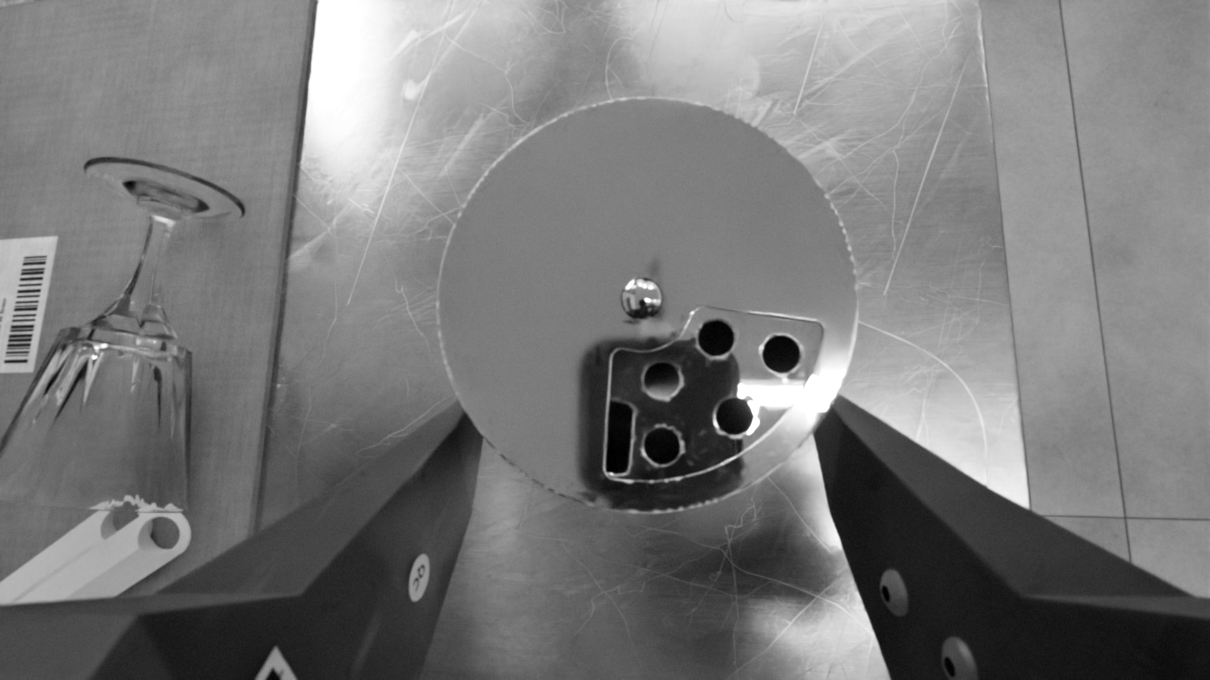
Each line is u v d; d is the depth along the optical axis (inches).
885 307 11.36
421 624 4.05
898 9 12.33
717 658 10.82
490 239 4.02
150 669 2.13
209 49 15.14
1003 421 10.67
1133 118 44.96
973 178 11.48
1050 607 2.54
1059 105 46.06
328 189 14.00
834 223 3.85
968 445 10.70
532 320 3.96
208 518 12.90
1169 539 40.00
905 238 11.51
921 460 3.75
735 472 3.78
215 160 14.51
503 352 3.95
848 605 10.60
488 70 13.79
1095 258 43.76
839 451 4.32
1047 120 46.03
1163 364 41.83
